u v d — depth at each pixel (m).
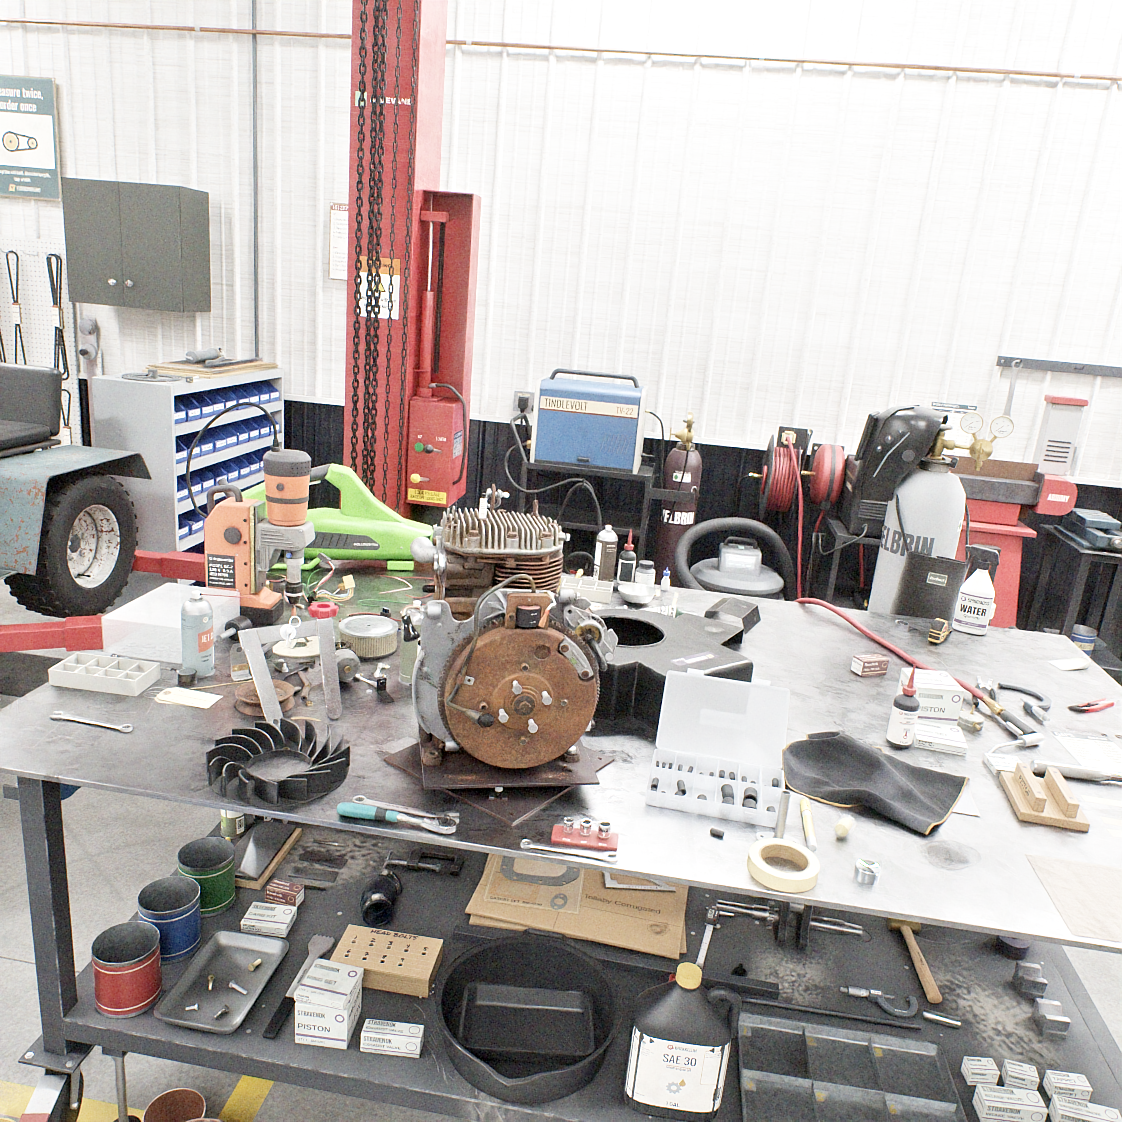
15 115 4.763
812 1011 2.009
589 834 1.508
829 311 4.461
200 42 4.553
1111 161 4.115
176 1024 1.826
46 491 3.309
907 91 4.159
